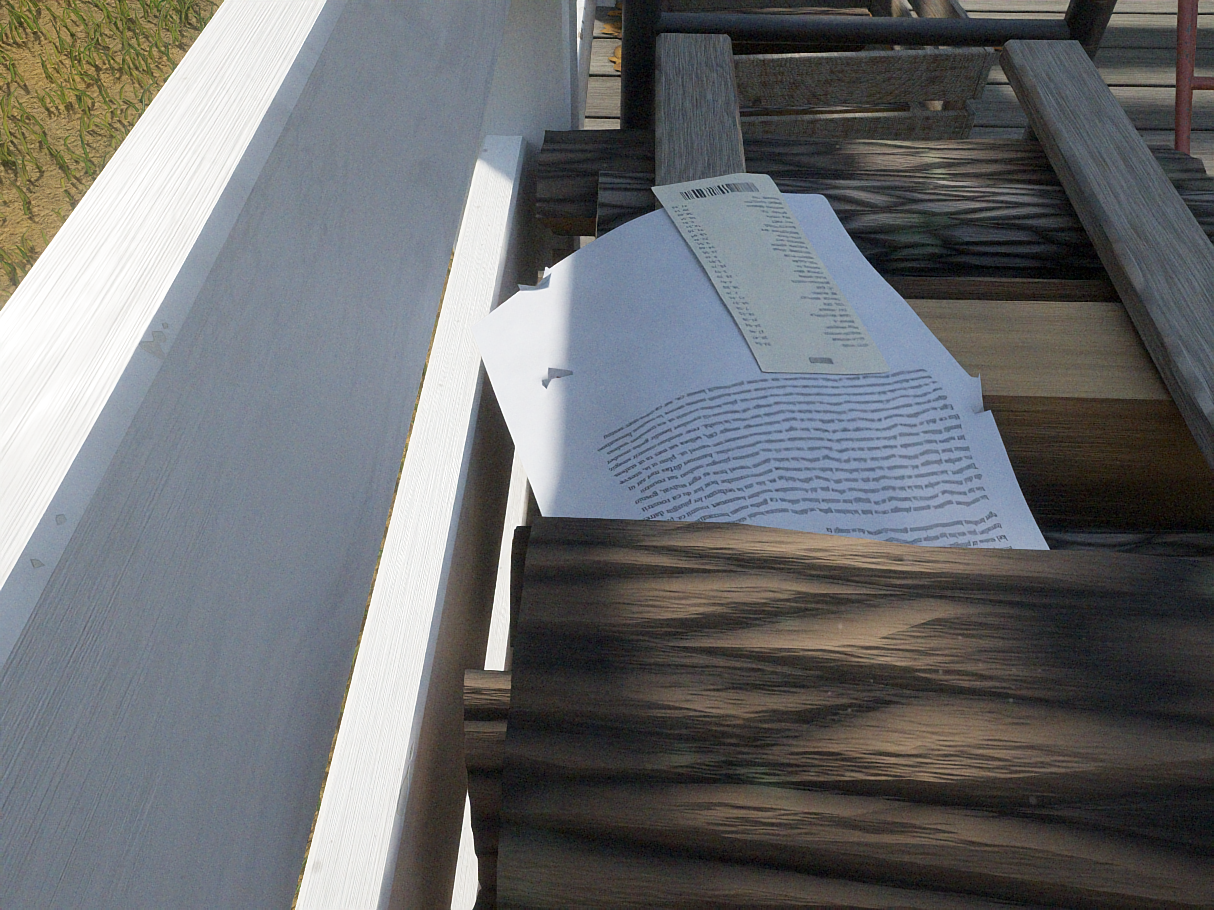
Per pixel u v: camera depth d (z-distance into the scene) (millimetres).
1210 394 419
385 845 333
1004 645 210
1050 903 195
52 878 129
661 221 503
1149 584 218
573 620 214
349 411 257
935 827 199
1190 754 201
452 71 388
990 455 434
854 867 198
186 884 168
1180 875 196
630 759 201
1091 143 561
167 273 164
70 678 131
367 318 272
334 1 241
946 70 1364
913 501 413
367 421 275
